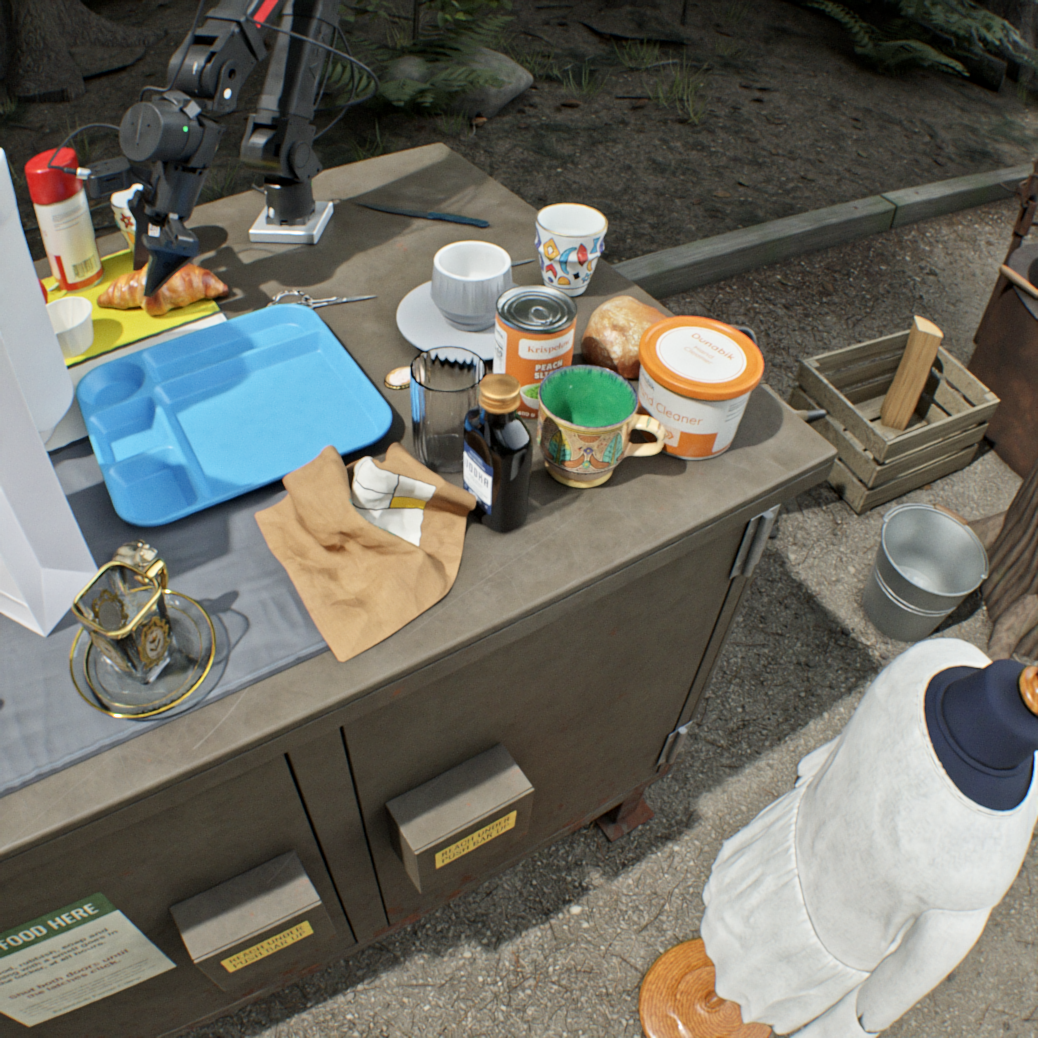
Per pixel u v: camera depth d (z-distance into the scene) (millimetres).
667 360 785
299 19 924
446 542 750
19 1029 829
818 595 1934
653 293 2664
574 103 3670
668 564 885
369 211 1135
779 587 1946
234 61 816
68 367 901
